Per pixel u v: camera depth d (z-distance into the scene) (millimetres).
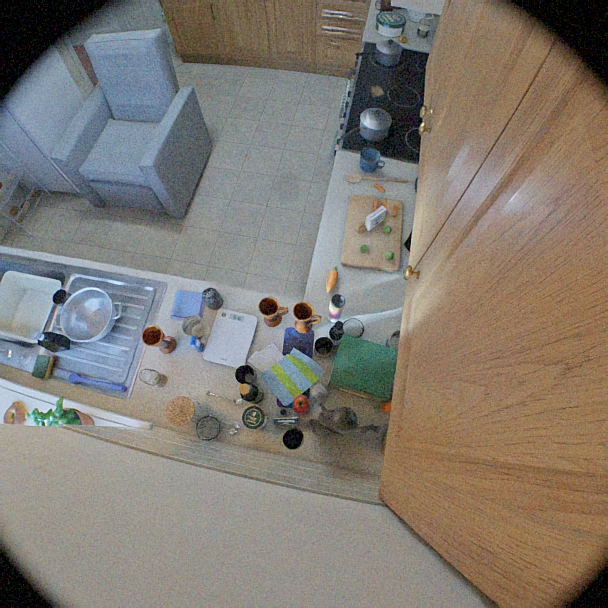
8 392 1079
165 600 184
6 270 1494
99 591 170
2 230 2482
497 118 419
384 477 678
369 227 1424
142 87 2051
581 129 238
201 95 2976
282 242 2490
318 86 3011
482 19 531
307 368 1277
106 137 2191
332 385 1184
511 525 244
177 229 2520
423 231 794
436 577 310
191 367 1289
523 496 249
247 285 2383
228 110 2908
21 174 2410
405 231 1479
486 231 414
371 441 1212
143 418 1229
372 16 2006
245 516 409
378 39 1916
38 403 1070
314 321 1257
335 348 1316
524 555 218
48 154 2134
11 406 1043
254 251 2466
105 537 247
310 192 2628
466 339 419
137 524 295
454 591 278
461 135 581
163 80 2020
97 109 2163
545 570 191
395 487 586
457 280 490
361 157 1504
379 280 1406
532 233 303
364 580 280
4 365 1280
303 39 2684
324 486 718
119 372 1284
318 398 1224
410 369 655
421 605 243
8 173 2198
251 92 2983
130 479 445
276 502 519
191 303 1363
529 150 333
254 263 2436
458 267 495
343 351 1118
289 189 2635
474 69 545
